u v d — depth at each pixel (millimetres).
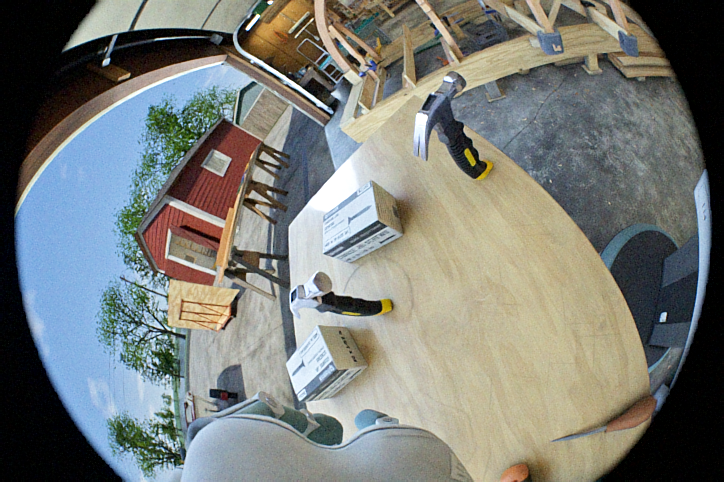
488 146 280
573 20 607
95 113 351
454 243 274
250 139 9033
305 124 4601
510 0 1005
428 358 235
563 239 169
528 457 81
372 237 338
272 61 3362
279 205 3156
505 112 1143
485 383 172
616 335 83
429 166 354
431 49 2108
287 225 2957
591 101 638
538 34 564
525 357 155
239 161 7455
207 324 3838
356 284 376
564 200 753
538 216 200
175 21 619
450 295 251
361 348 313
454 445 150
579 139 717
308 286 218
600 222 575
